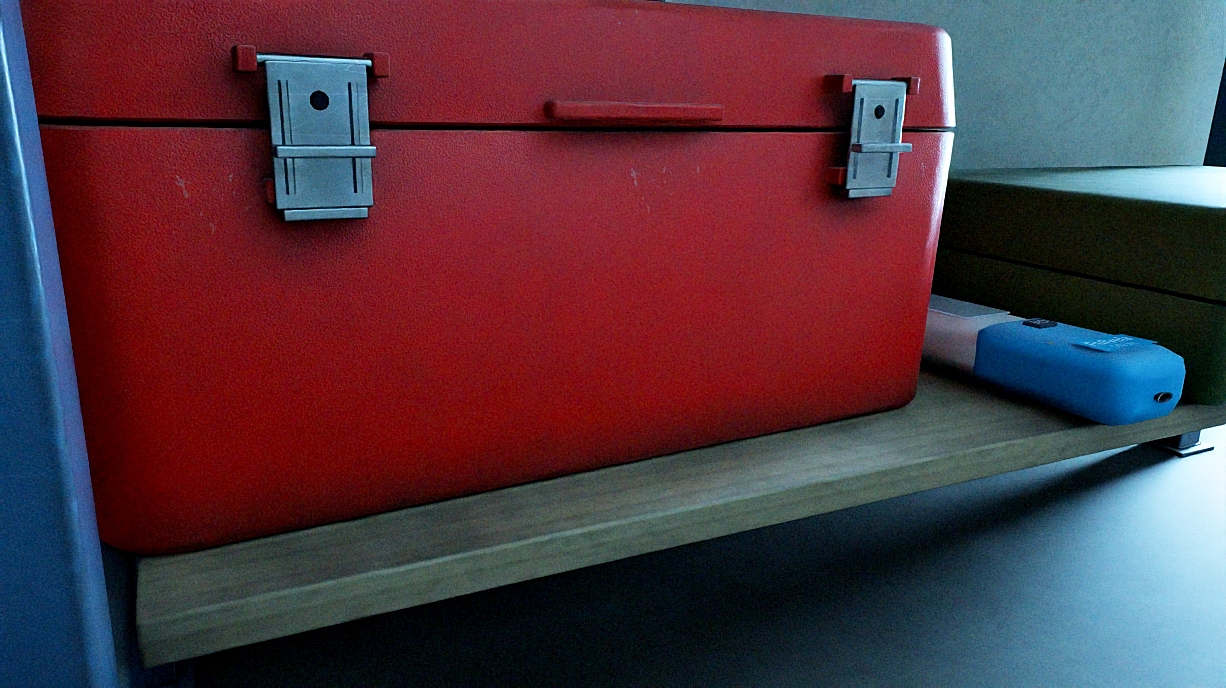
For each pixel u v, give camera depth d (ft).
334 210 0.986
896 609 2.270
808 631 2.165
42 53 0.892
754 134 1.284
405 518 1.152
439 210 1.083
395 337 1.097
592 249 1.202
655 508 1.196
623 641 2.106
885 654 2.083
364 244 1.049
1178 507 2.904
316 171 0.966
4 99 0.572
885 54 1.385
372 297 1.070
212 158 0.947
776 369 1.425
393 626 2.146
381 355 1.095
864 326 1.498
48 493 0.639
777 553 2.536
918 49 1.417
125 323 0.953
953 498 2.924
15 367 0.611
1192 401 1.674
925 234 1.512
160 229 0.940
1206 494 3.009
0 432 0.616
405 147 1.043
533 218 1.147
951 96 1.481
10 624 0.650
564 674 1.981
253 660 2.009
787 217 1.354
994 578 2.433
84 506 0.693
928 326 1.831
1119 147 3.226
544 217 1.154
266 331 1.020
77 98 0.889
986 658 2.079
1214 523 2.798
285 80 0.925
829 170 1.366
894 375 1.567
